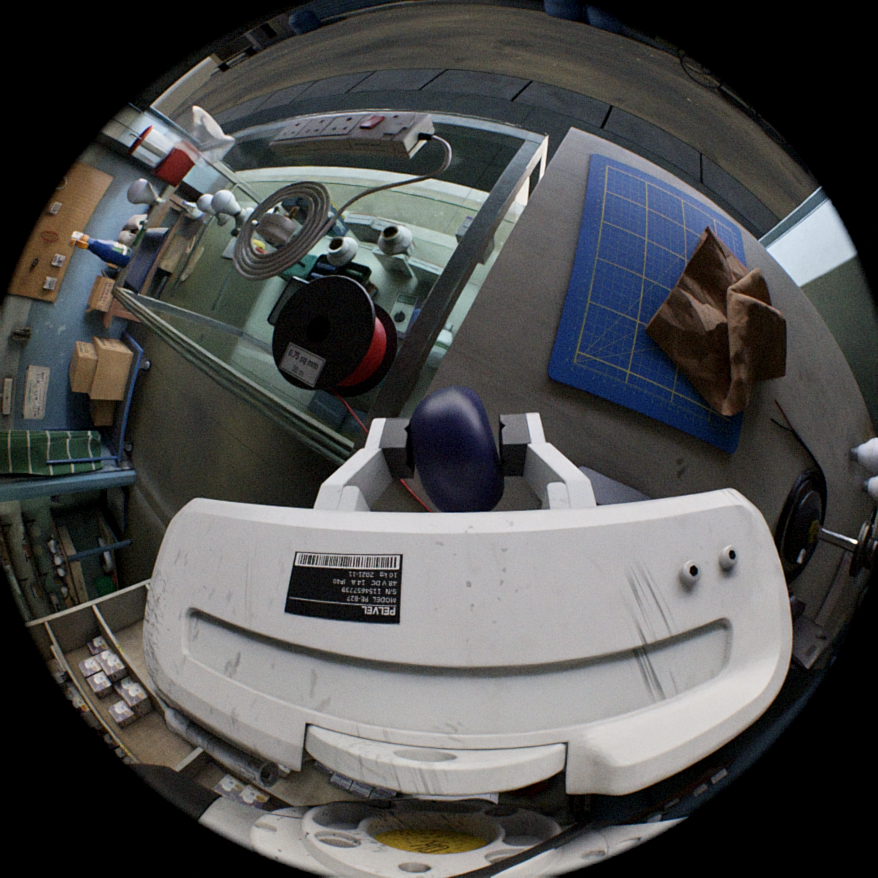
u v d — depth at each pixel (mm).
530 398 259
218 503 87
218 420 1385
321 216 289
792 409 198
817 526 155
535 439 104
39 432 736
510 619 58
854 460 140
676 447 235
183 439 1449
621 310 240
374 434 114
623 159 229
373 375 279
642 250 232
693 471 231
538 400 258
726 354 211
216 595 64
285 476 1308
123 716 245
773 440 207
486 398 265
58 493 833
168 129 637
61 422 1058
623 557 62
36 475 637
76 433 1087
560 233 250
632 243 234
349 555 71
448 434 102
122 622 623
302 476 1292
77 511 1301
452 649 55
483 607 60
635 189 228
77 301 886
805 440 192
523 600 60
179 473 1463
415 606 62
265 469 1329
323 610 62
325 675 53
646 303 235
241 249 309
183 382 1448
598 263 242
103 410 1312
